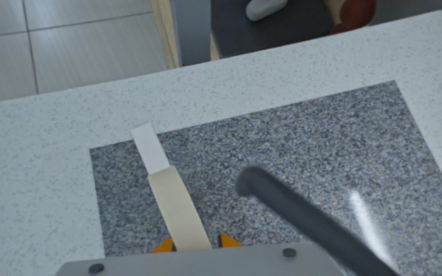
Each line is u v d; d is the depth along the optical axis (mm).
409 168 327
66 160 320
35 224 301
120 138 328
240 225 304
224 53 694
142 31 1323
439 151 334
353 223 309
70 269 172
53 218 303
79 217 303
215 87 349
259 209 310
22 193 309
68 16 1331
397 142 335
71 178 314
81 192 310
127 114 336
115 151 323
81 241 297
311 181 320
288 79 355
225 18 721
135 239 298
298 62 362
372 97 350
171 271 164
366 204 314
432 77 360
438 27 380
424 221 311
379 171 325
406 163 328
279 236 303
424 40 374
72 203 307
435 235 308
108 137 328
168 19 738
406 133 338
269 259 171
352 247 59
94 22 1328
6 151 321
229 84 351
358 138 335
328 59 364
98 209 305
